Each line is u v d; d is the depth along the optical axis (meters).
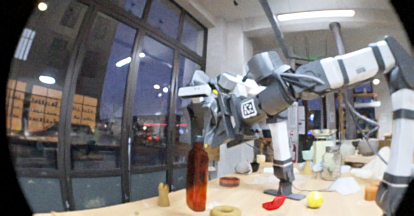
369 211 0.365
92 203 1.367
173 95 2.551
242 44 3.272
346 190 0.603
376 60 0.250
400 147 0.210
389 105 3.839
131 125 1.885
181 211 0.545
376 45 0.249
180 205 0.602
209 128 0.540
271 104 0.346
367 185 0.497
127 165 1.808
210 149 2.905
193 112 0.582
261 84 0.372
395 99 0.247
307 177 1.033
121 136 1.799
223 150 3.108
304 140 4.477
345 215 0.399
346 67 0.285
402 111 0.216
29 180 0.827
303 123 4.532
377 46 0.248
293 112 4.097
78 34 1.300
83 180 1.336
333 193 0.642
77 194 1.244
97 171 1.478
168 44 2.464
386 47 0.235
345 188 0.617
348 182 0.645
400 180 0.189
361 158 1.017
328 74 0.294
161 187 0.593
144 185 2.013
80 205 1.241
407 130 0.205
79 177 1.294
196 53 3.086
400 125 0.219
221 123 0.422
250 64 0.376
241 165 1.251
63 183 1.125
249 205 0.623
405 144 0.204
